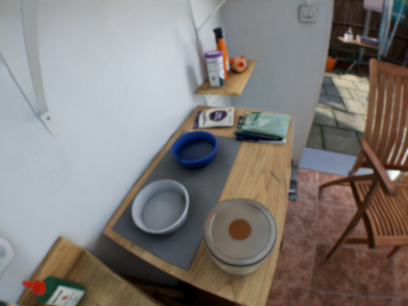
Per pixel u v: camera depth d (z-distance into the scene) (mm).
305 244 960
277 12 717
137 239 346
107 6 278
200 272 283
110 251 422
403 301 453
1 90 156
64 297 201
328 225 1005
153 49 448
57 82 242
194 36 629
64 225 292
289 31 764
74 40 245
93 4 248
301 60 849
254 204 247
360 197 685
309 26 697
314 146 1564
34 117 218
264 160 456
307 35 735
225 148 511
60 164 278
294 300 733
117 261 450
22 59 173
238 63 758
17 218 200
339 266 791
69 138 289
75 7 219
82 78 286
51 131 250
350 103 2011
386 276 620
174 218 367
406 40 2009
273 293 794
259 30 830
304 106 1041
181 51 575
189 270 289
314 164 1404
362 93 2177
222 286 259
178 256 309
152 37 430
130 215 394
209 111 635
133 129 450
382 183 481
